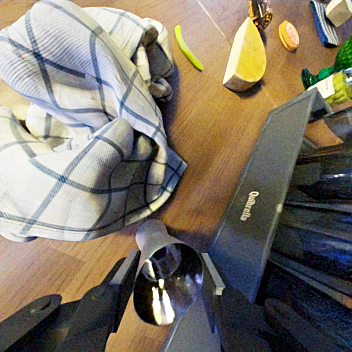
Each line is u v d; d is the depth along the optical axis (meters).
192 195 0.175
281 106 0.245
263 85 0.272
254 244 0.128
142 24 0.103
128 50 0.104
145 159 0.118
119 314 0.060
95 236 0.092
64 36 0.072
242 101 0.238
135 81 0.107
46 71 0.076
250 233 0.138
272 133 0.215
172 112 0.175
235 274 0.124
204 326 0.118
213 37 0.224
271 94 0.281
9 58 0.067
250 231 0.139
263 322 0.052
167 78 0.178
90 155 0.072
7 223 0.066
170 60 0.152
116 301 0.059
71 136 0.110
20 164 0.069
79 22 0.074
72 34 0.073
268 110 0.270
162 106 0.170
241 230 0.149
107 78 0.092
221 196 0.195
